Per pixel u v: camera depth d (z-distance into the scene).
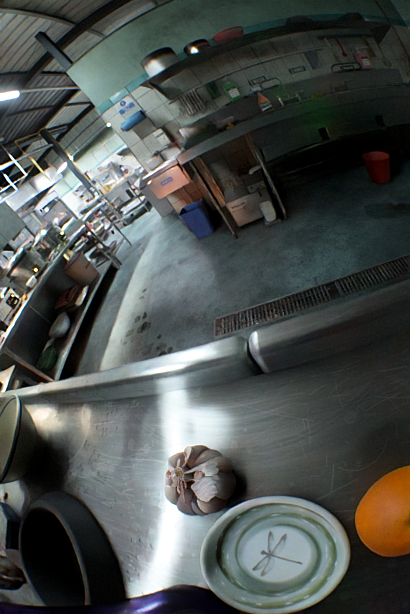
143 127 1.765
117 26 1.432
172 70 1.175
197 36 1.010
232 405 0.193
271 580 0.075
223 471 0.142
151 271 2.534
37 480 0.243
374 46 0.664
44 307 2.596
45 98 2.471
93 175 3.838
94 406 0.283
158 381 0.219
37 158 5.485
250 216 2.006
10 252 6.583
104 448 0.229
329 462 0.124
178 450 0.188
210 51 1.027
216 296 1.701
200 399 0.213
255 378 0.198
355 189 1.638
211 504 0.125
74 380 0.283
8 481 0.197
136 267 2.848
